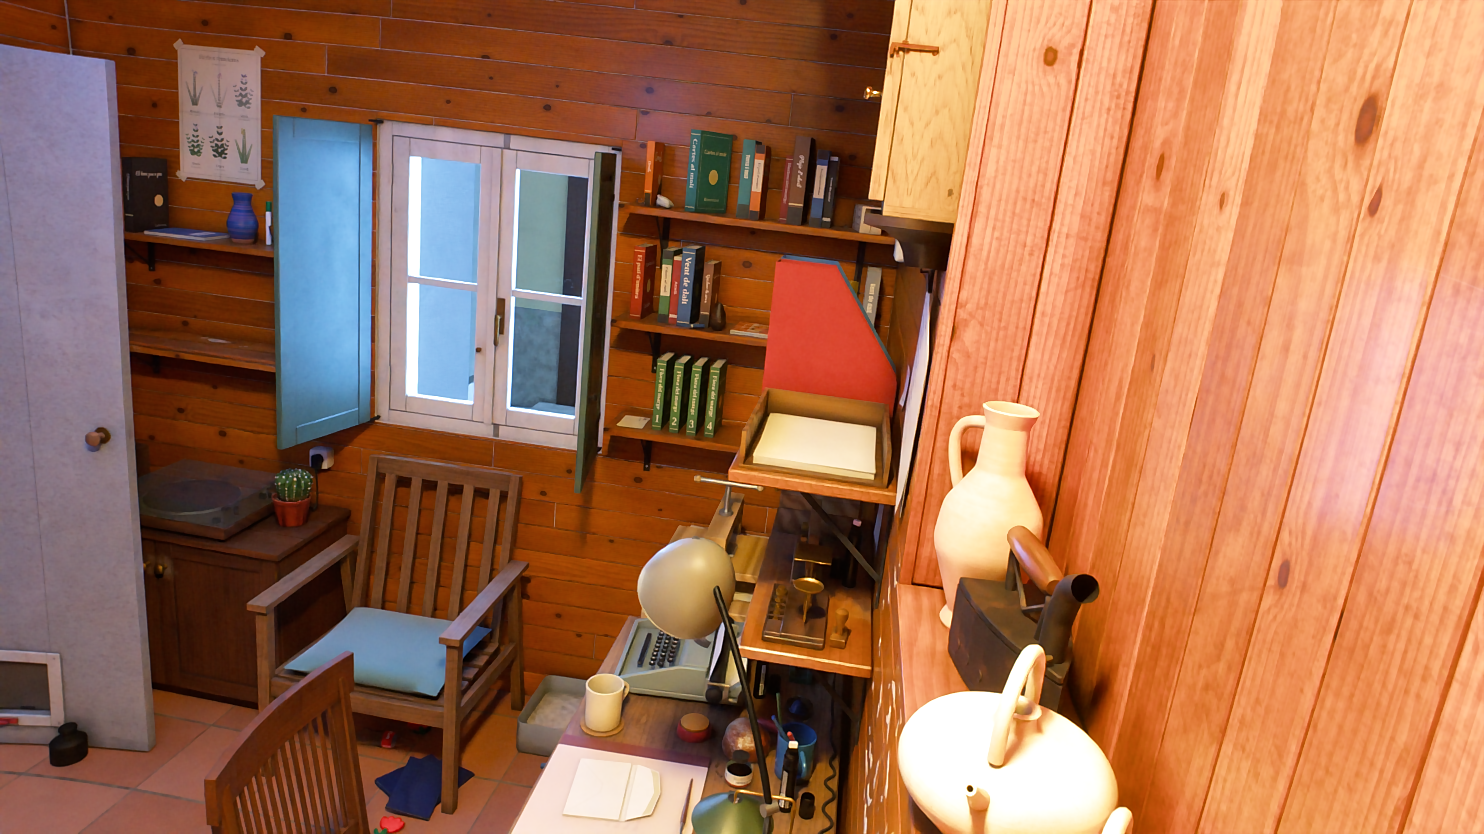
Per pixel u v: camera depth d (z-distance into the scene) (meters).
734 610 2.455
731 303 2.893
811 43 2.690
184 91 2.938
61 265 2.397
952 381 1.089
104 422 2.502
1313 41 0.589
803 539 1.943
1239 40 0.719
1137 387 0.862
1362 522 0.465
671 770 1.812
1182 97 0.843
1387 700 0.423
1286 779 0.502
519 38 2.782
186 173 2.999
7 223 2.369
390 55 2.838
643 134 2.805
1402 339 0.451
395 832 2.582
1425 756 0.395
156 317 3.133
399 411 3.125
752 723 1.315
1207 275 0.725
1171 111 0.870
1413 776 0.399
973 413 1.095
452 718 2.607
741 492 3.036
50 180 2.343
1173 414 0.759
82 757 2.701
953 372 1.087
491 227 2.932
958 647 0.956
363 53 2.846
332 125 2.676
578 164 2.864
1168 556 0.727
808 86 2.719
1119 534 0.856
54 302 2.420
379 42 2.834
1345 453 0.490
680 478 3.049
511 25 2.776
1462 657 0.378
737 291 2.882
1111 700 0.815
